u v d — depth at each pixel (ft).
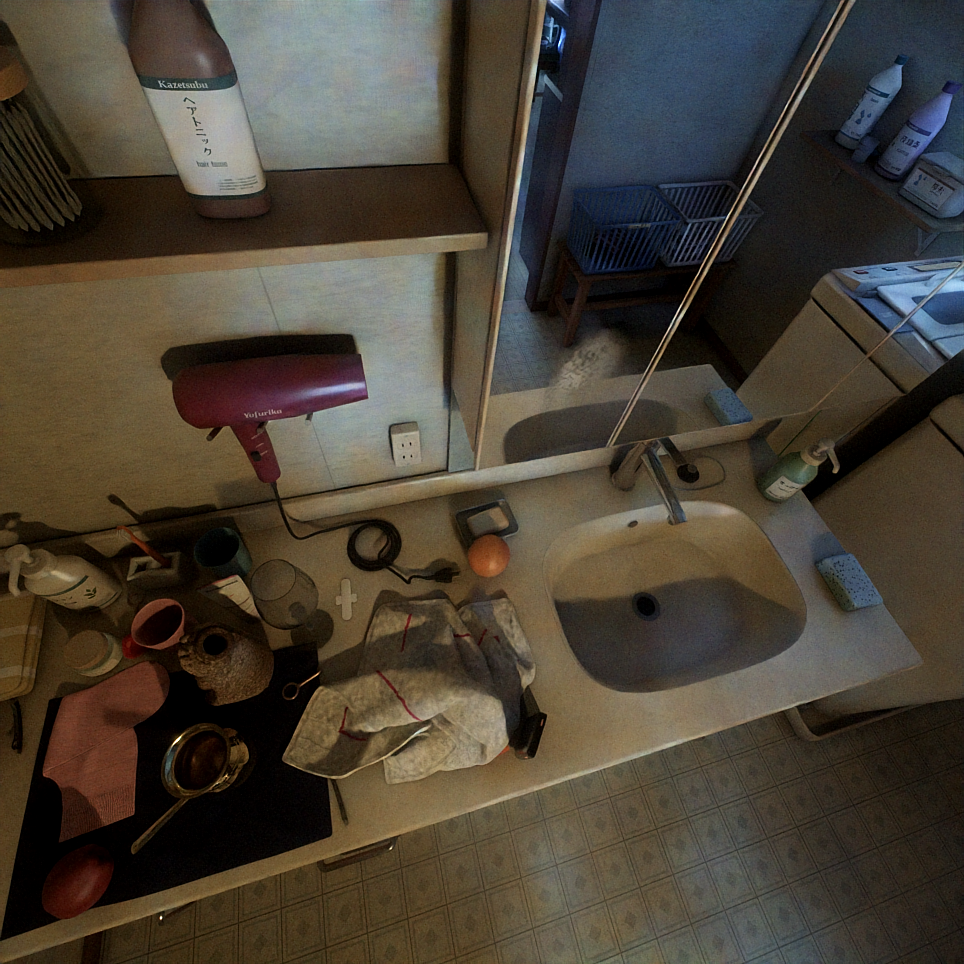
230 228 1.189
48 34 1.037
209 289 1.610
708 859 4.203
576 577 3.338
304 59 1.178
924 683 3.718
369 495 2.881
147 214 1.196
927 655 3.661
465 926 3.849
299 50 1.162
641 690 2.564
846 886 4.169
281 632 2.583
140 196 1.238
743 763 4.637
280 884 3.907
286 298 1.710
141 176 1.295
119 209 1.199
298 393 1.718
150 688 2.380
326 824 2.140
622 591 3.326
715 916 3.995
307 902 3.859
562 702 2.493
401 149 1.401
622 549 3.462
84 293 1.517
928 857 4.328
